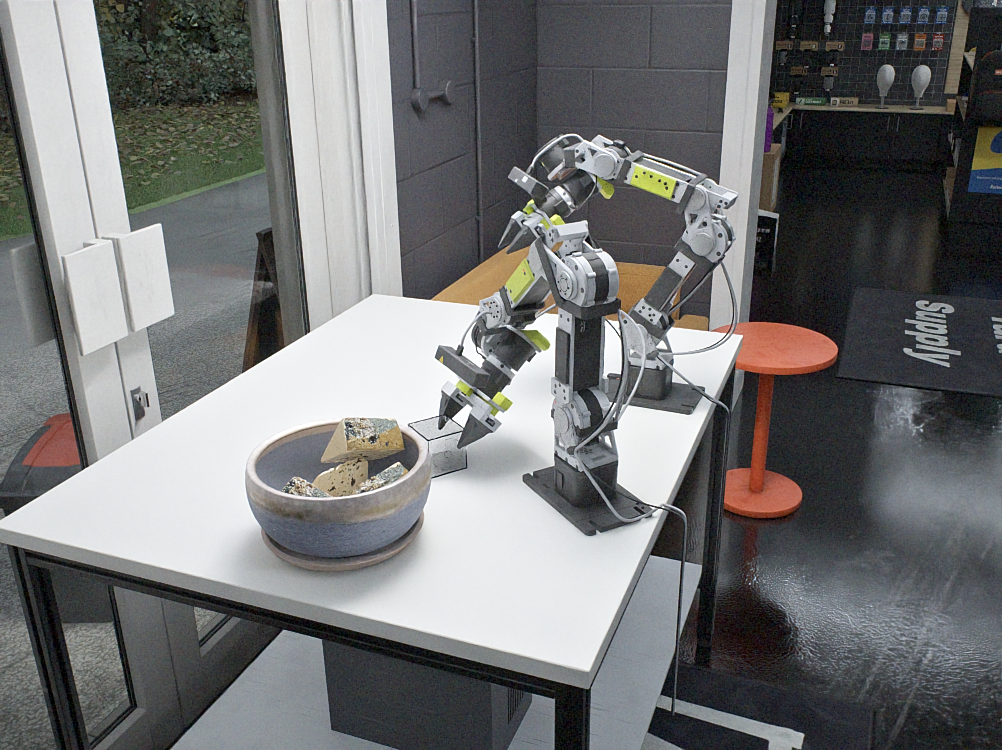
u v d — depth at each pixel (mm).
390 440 1499
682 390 1980
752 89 3498
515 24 3518
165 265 1991
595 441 1543
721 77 3535
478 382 1613
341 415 1917
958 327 4873
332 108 2553
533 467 1703
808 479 3459
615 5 3583
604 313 1453
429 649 1291
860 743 2266
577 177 1873
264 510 1369
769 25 3538
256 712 2075
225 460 1746
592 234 3941
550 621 1297
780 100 8963
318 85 2480
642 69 3630
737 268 3755
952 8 8639
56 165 1756
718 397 2029
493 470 1695
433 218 3085
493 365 1686
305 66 2448
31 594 1592
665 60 3587
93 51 1802
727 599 2806
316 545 1360
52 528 1537
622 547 1461
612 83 3690
